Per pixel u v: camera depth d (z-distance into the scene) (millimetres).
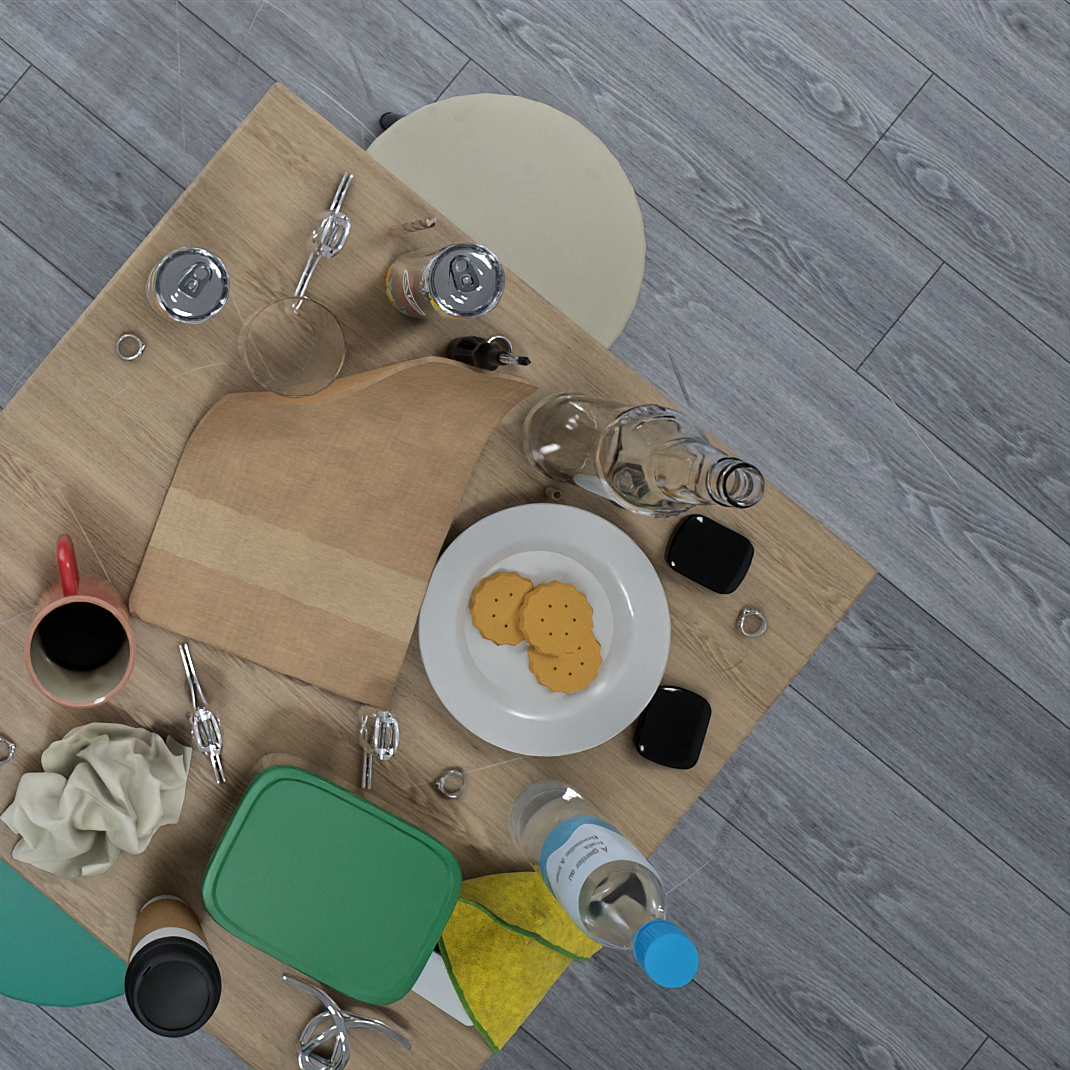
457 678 977
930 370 1740
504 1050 1708
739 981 1712
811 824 1719
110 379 1001
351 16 1756
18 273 1744
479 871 988
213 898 926
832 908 1715
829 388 1739
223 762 991
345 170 1007
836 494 1735
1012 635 1728
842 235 1747
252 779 937
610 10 1757
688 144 1751
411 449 995
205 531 992
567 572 991
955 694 1725
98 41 1755
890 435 1737
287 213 1005
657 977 774
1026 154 1751
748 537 997
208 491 994
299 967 924
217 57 1754
